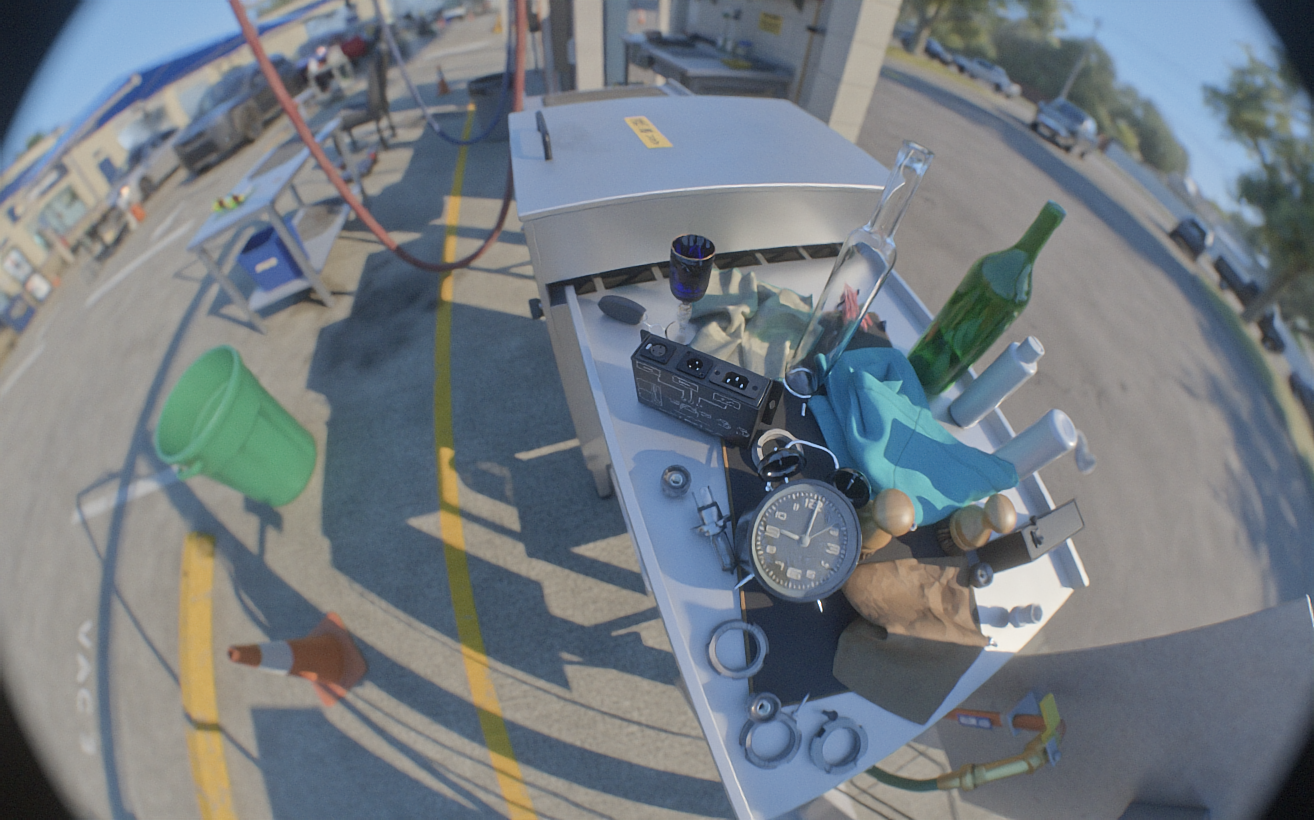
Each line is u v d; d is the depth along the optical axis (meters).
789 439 0.443
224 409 0.792
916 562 0.380
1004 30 25.288
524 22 0.936
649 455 0.439
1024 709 0.319
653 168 0.483
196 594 0.857
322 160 0.947
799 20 1.361
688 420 0.448
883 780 0.357
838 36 1.134
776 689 0.315
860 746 0.277
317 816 0.614
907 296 0.599
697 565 0.381
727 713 0.307
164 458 0.660
